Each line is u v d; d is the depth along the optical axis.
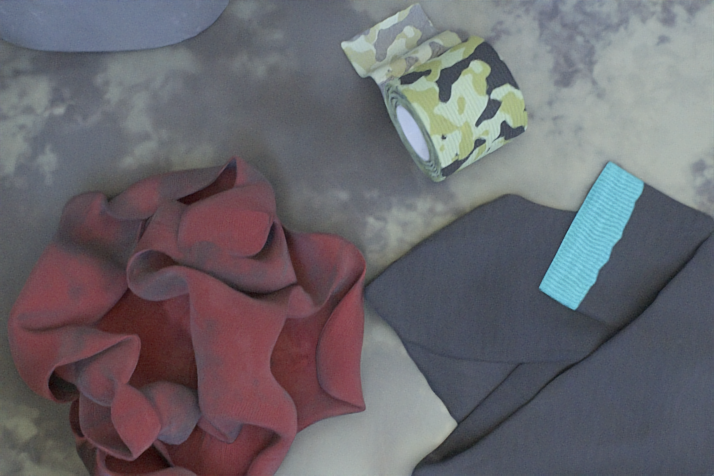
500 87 0.445
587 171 0.490
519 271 0.467
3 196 0.487
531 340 0.457
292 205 0.485
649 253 0.472
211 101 0.501
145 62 0.508
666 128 0.497
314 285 0.463
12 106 0.501
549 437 0.446
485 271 0.468
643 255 0.472
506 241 0.469
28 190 0.488
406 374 0.461
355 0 0.519
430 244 0.467
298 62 0.508
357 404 0.442
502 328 0.460
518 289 0.466
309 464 0.449
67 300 0.438
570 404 0.449
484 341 0.460
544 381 0.455
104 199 0.462
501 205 0.475
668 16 0.516
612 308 0.462
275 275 0.432
